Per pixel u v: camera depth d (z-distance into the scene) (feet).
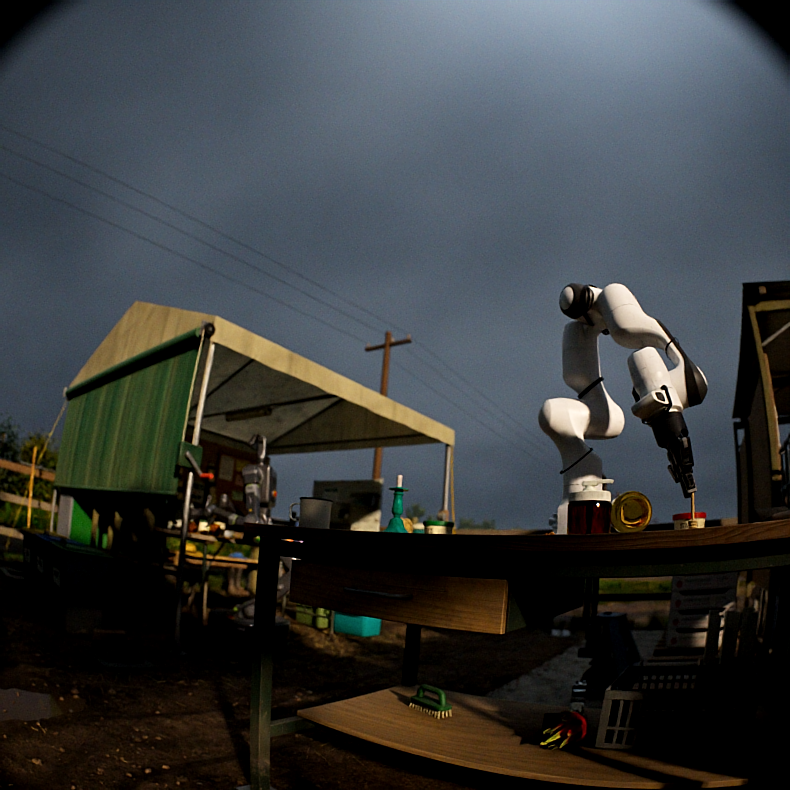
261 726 3.514
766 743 2.173
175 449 9.305
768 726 2.475
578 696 3.847
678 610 8.416
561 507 4.151
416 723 3.908
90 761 2.995
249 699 6.241
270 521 10.334
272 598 3.879
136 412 10.923
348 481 22.282
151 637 8.848
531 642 12.839
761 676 5.138
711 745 2.409
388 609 3.193
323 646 11.112
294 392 19.248
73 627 7.157
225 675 7.295
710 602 8.029
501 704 4.524
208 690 6.273
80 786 2.468
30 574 8.877
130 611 10.850
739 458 13.112
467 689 7.867
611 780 2.364
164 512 16.399
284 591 9.344
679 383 3.239
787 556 1.830
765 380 6.437
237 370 17.292
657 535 2.232
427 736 3.561
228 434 21.017
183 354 10.189
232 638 8.782
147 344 11.500
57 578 7.430
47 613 7.864
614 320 3.820
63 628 7.047
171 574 11.815
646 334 3.635
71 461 13.316
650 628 13.625
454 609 2.925
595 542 2.422
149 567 9.901
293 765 4.150
